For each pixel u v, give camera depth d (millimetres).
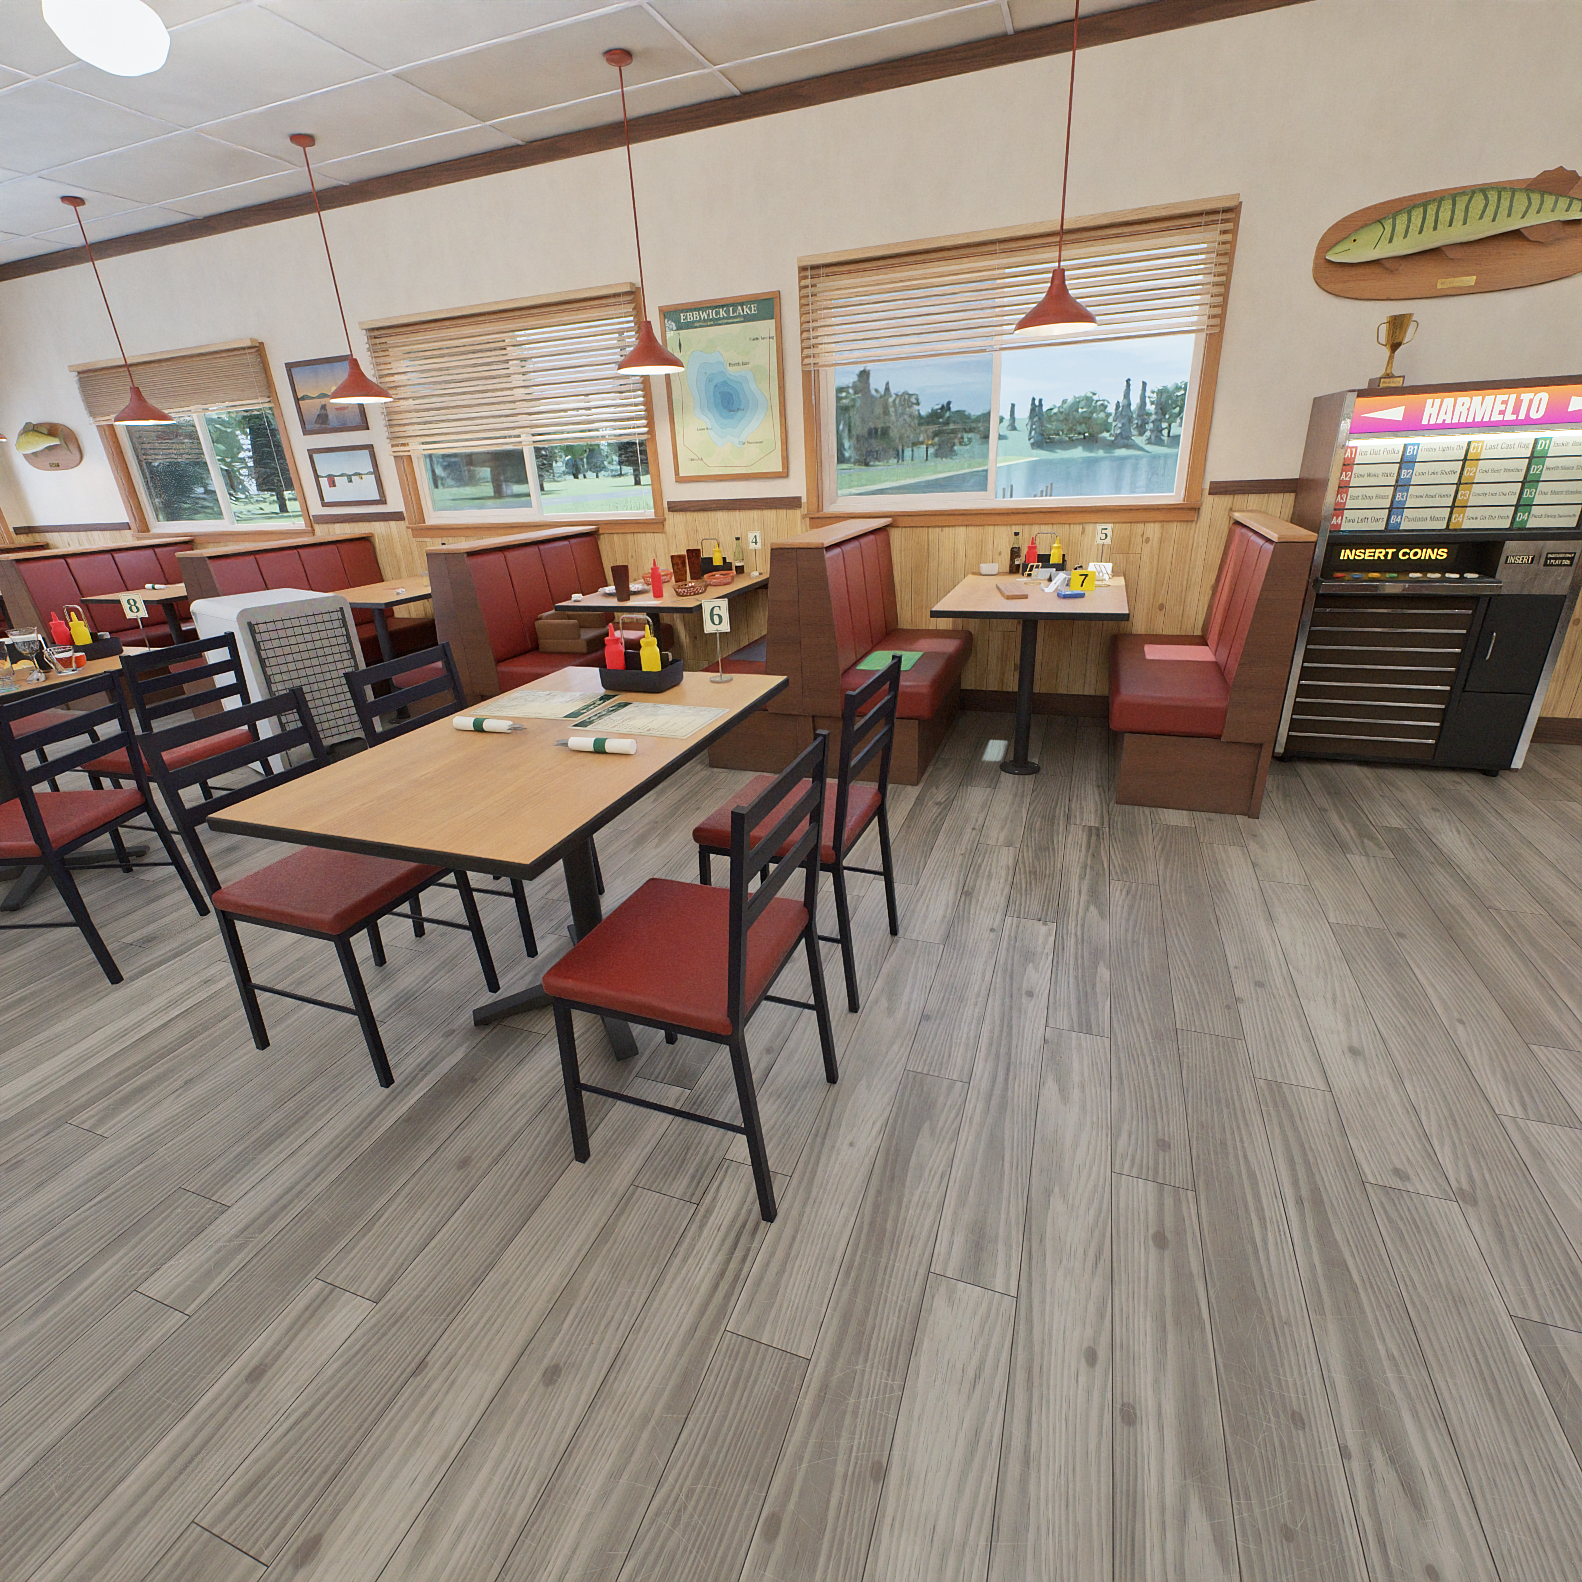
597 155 3958
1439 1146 1567
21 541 6555
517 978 2247
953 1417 1169
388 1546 1058
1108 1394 1187
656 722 1915
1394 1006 1956
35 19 2769
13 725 3275
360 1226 1519
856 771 1865
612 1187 1575
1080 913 2417
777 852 1935
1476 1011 1924
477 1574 1026
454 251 4404
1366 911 2350
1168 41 3080
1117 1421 1153
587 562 4652
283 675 3601
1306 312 3247
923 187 3538
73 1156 1715
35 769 2111
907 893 2579
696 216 3907
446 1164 1648
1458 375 3158
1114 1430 1143
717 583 4048
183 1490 1128
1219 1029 1911
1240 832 2862
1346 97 2969
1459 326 3103
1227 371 3412
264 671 3527
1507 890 2418
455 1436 1177
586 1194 1563
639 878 2763
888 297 3716
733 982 1291
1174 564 3764
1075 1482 1087
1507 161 2888
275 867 1922
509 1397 1224
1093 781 3364
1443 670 3090
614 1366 1259
